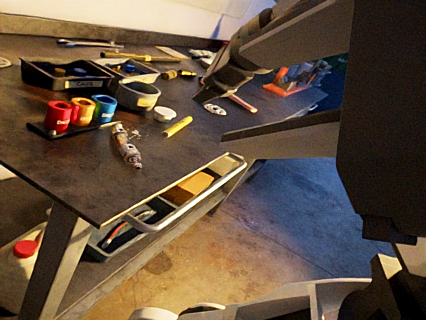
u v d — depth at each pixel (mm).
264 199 2293
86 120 598
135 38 1323
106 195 472
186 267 1502
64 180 467
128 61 984
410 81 67
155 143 661
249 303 601
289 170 2890
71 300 954
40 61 740
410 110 66
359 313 489
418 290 365
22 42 877
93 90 775
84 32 1096
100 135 609
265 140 112
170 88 997
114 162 550
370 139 70
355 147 72
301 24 118
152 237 1289
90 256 1108
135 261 1173
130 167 555
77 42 1026
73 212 432
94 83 762
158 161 605
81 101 596
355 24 82
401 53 71
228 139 130
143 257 1201
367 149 70
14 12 888
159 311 1063
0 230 1069
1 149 475
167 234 1350
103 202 457
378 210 74
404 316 400
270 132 111
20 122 551
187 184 1504
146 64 1125
